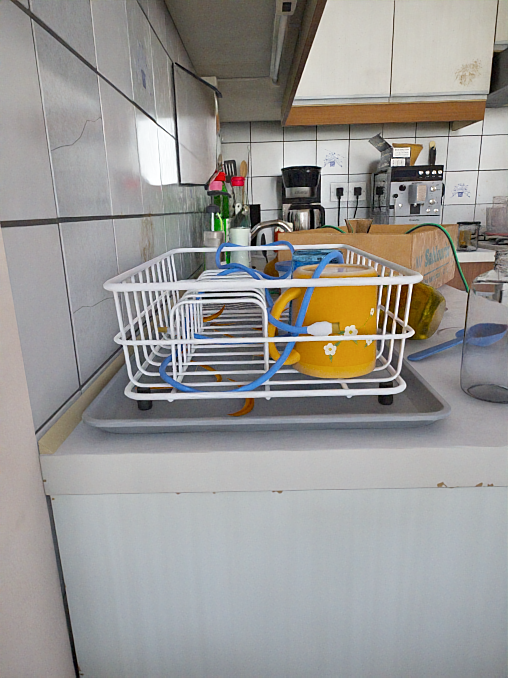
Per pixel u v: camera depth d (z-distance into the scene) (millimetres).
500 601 387
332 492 361
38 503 352
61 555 378
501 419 392
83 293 454
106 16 546
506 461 352
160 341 375
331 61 1815
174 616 394
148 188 739
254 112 1969
